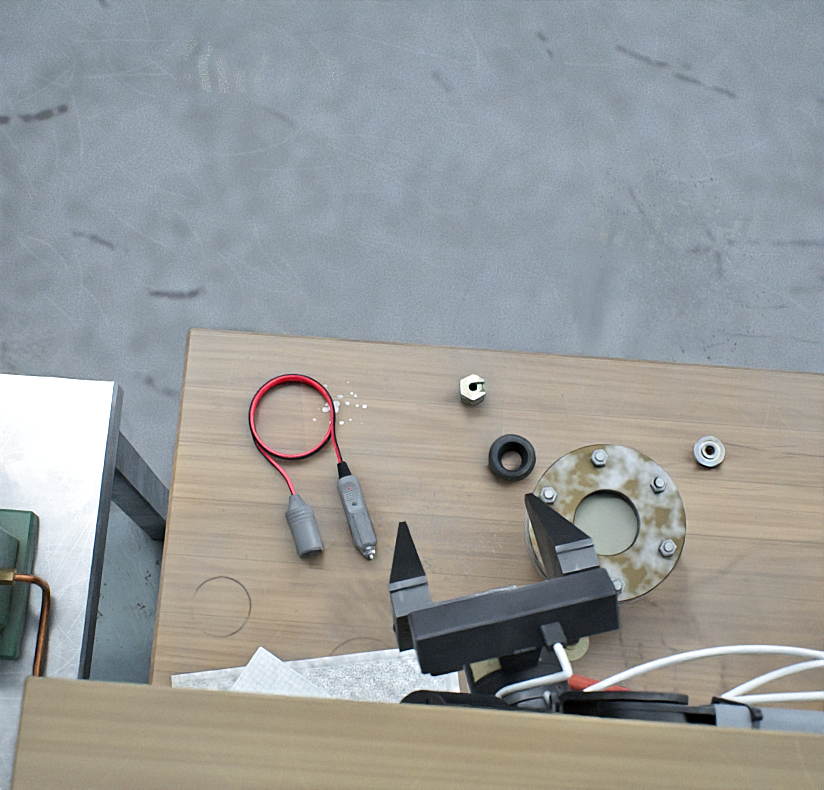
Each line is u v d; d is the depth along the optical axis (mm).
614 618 928
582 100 2477
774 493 1412
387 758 724
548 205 2434
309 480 1410
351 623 1380
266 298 2393
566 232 2424
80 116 2462
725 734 728
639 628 1382
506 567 1393
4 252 2406
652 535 1315
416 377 1435
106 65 2483
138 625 2112
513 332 2384
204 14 2506
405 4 2515
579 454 1331
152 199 2429
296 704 729
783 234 2427
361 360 1438
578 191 2440
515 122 2467
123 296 2391
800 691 1370
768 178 2449
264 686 1361
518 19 2510
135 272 2400
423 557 1395
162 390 2356
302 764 723
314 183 2439
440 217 2427
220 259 2407
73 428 1522
